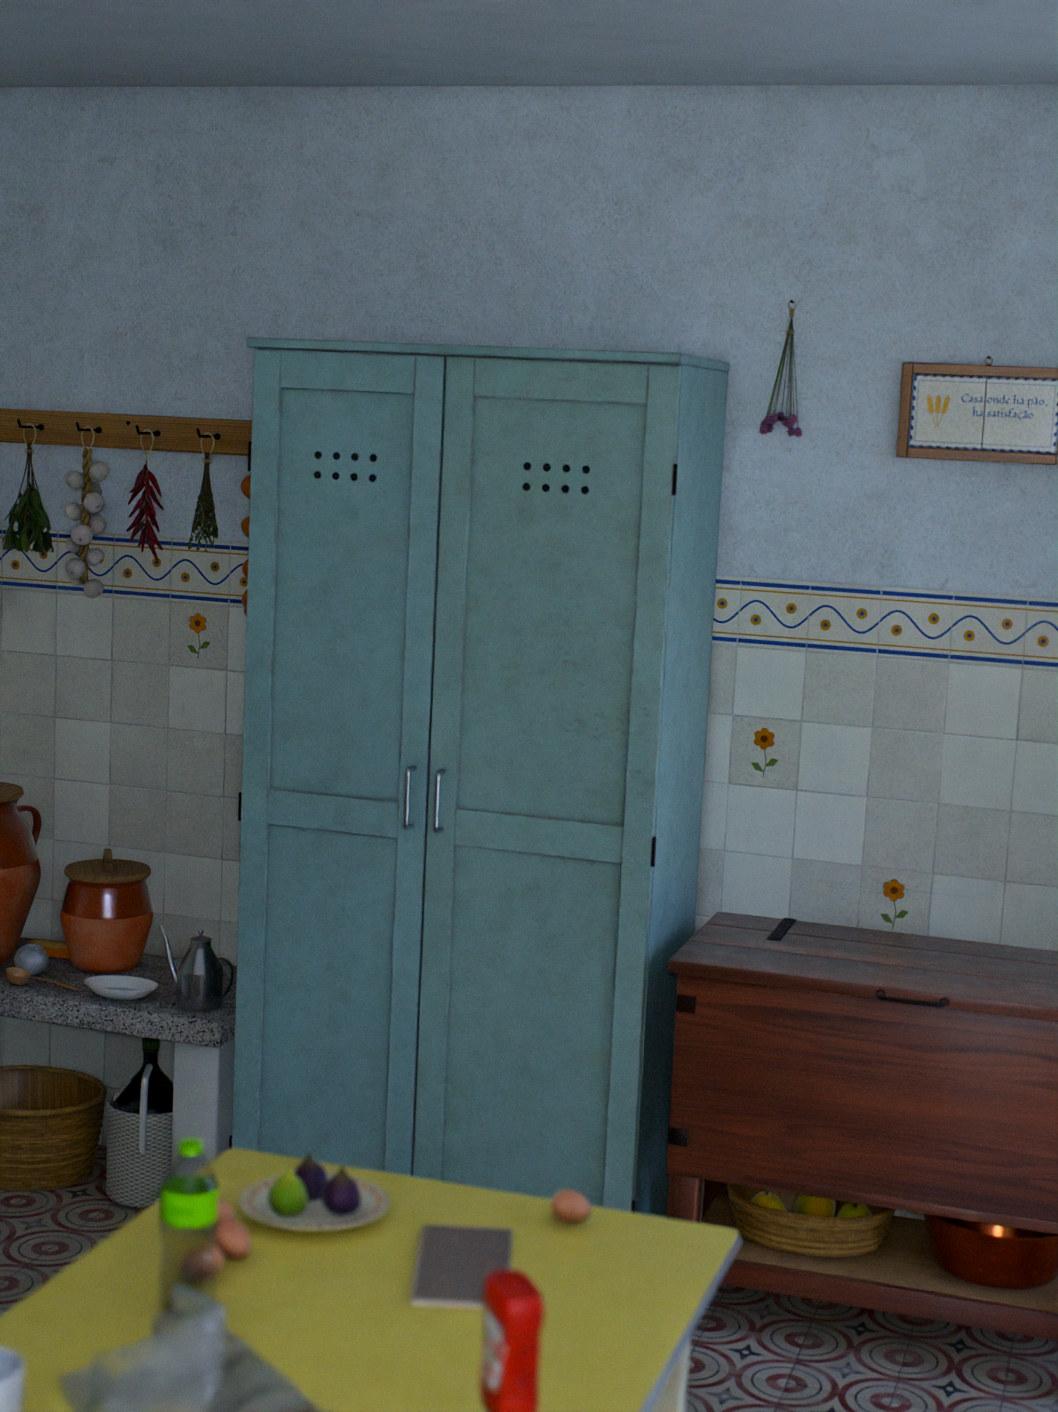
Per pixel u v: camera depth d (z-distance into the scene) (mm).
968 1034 3868
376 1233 2648
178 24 3882
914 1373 4011
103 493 4822
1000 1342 4167
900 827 4349
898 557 4286
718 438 4289
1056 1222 3861
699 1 3449
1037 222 4123
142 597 4820
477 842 4144
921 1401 3895
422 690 4140
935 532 4257
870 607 4312
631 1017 4091
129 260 4730
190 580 4777
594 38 3824
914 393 4221
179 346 4718
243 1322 2372
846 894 4401
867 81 4146
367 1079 4291
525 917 4141
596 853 4071
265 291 4639
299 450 4166
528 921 4140
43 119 4752
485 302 4487
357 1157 4320
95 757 4909
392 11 3660
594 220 4393
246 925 4323
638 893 4055
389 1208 2734
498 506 4054
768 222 4283
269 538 4201
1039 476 4181
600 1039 4125
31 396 4848
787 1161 4005
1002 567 4225
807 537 4338
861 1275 4052
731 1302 4298
